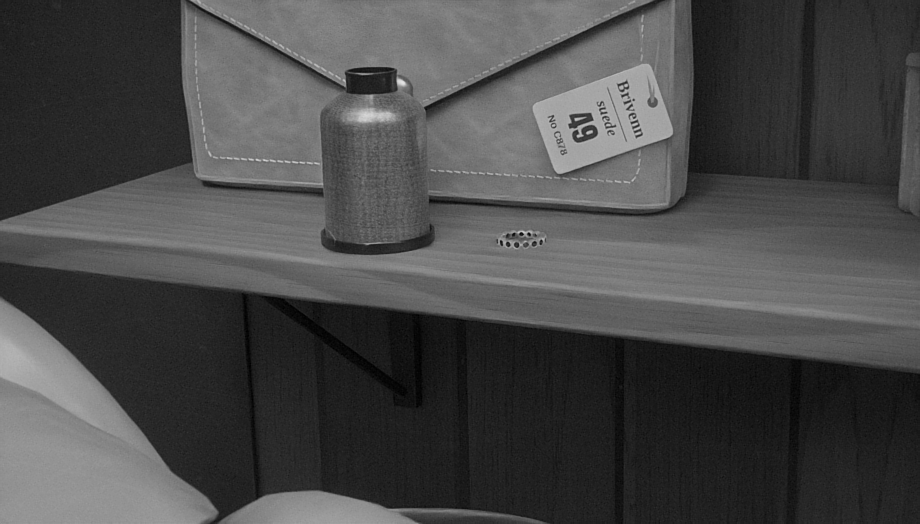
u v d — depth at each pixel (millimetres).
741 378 852
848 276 626
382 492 984
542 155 742
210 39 799
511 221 734
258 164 809
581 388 900
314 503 162
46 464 170
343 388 976
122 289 1031
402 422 963
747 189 785
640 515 903
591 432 904
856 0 772
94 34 985
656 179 726
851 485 840
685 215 735
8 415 179
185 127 972
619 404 893
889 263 643
